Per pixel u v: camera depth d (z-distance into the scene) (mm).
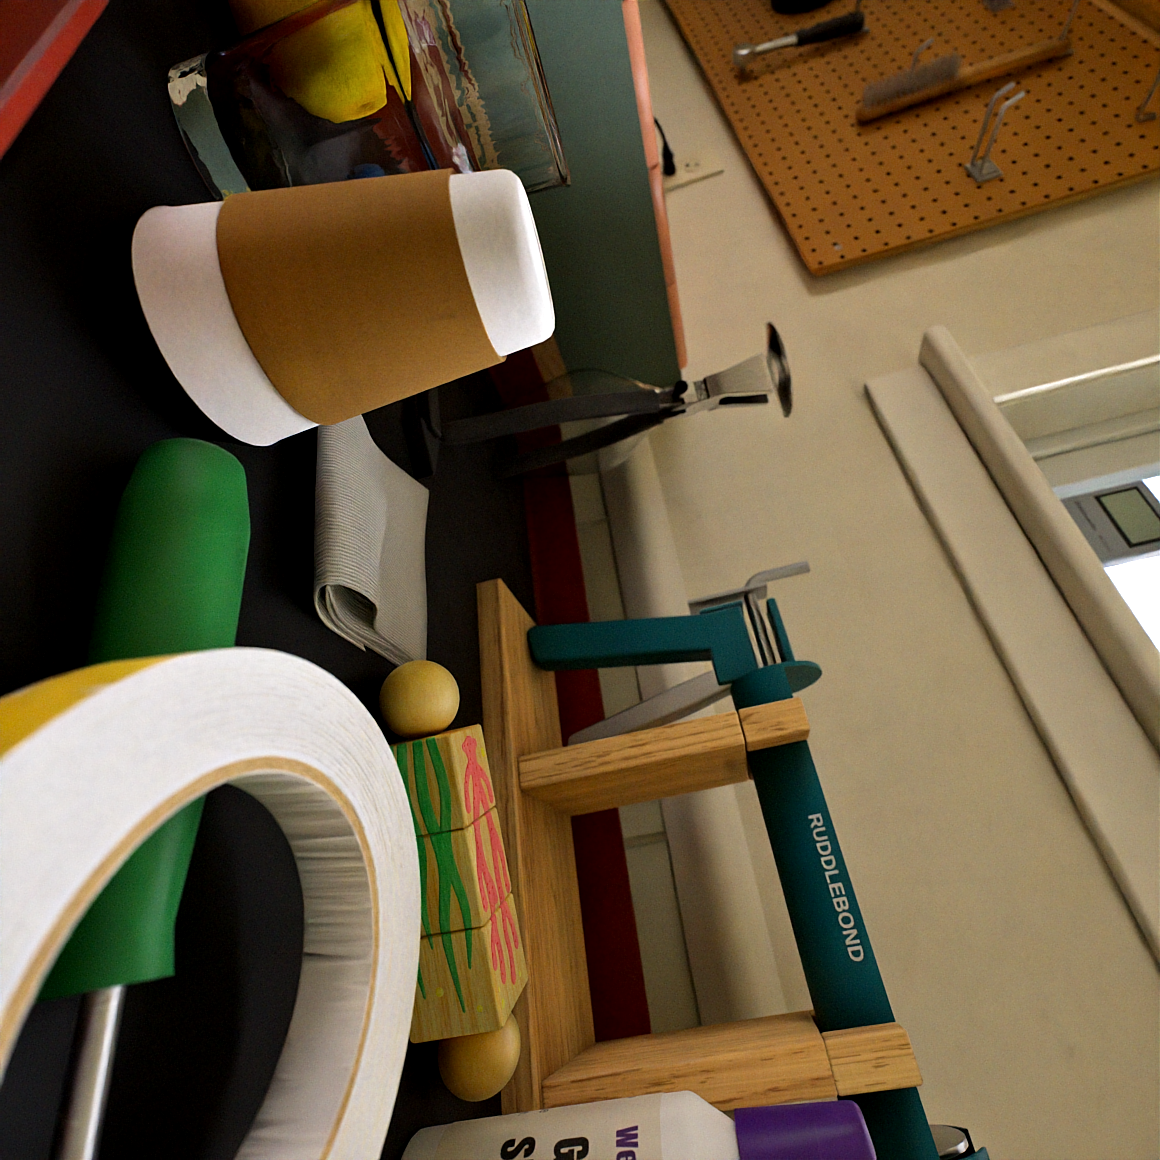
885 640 521
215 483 146
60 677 95
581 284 588
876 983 274
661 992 435
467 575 380
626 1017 383
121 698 87
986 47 857
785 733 312
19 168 144
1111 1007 382
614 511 636
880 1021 267
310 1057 129
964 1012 396
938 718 483
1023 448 528
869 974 276
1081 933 402
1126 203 693
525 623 423
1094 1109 363
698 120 978
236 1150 138
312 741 126
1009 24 870
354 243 149
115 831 84
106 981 101
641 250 567
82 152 163
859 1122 173
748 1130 177
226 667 106
